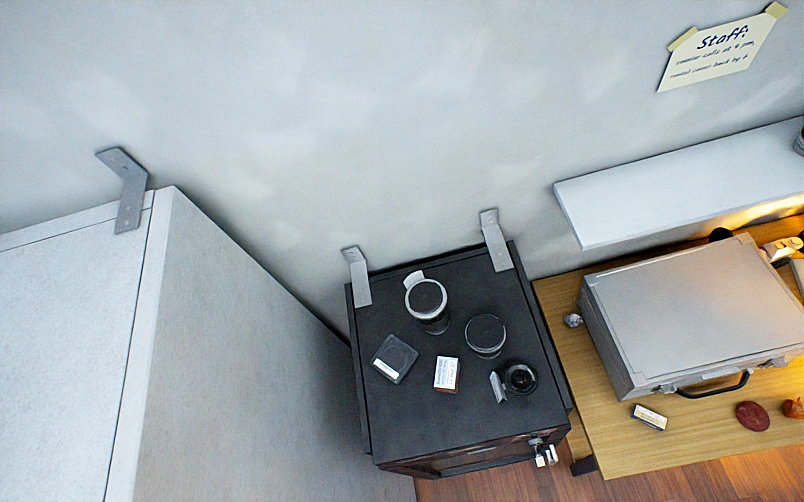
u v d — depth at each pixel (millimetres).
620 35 640
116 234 654
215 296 713
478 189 897
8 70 537
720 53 693
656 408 1079
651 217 827
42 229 696
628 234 821
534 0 572
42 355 573
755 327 961
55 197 722
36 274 650
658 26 638
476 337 809
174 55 554
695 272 1047
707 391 1073
